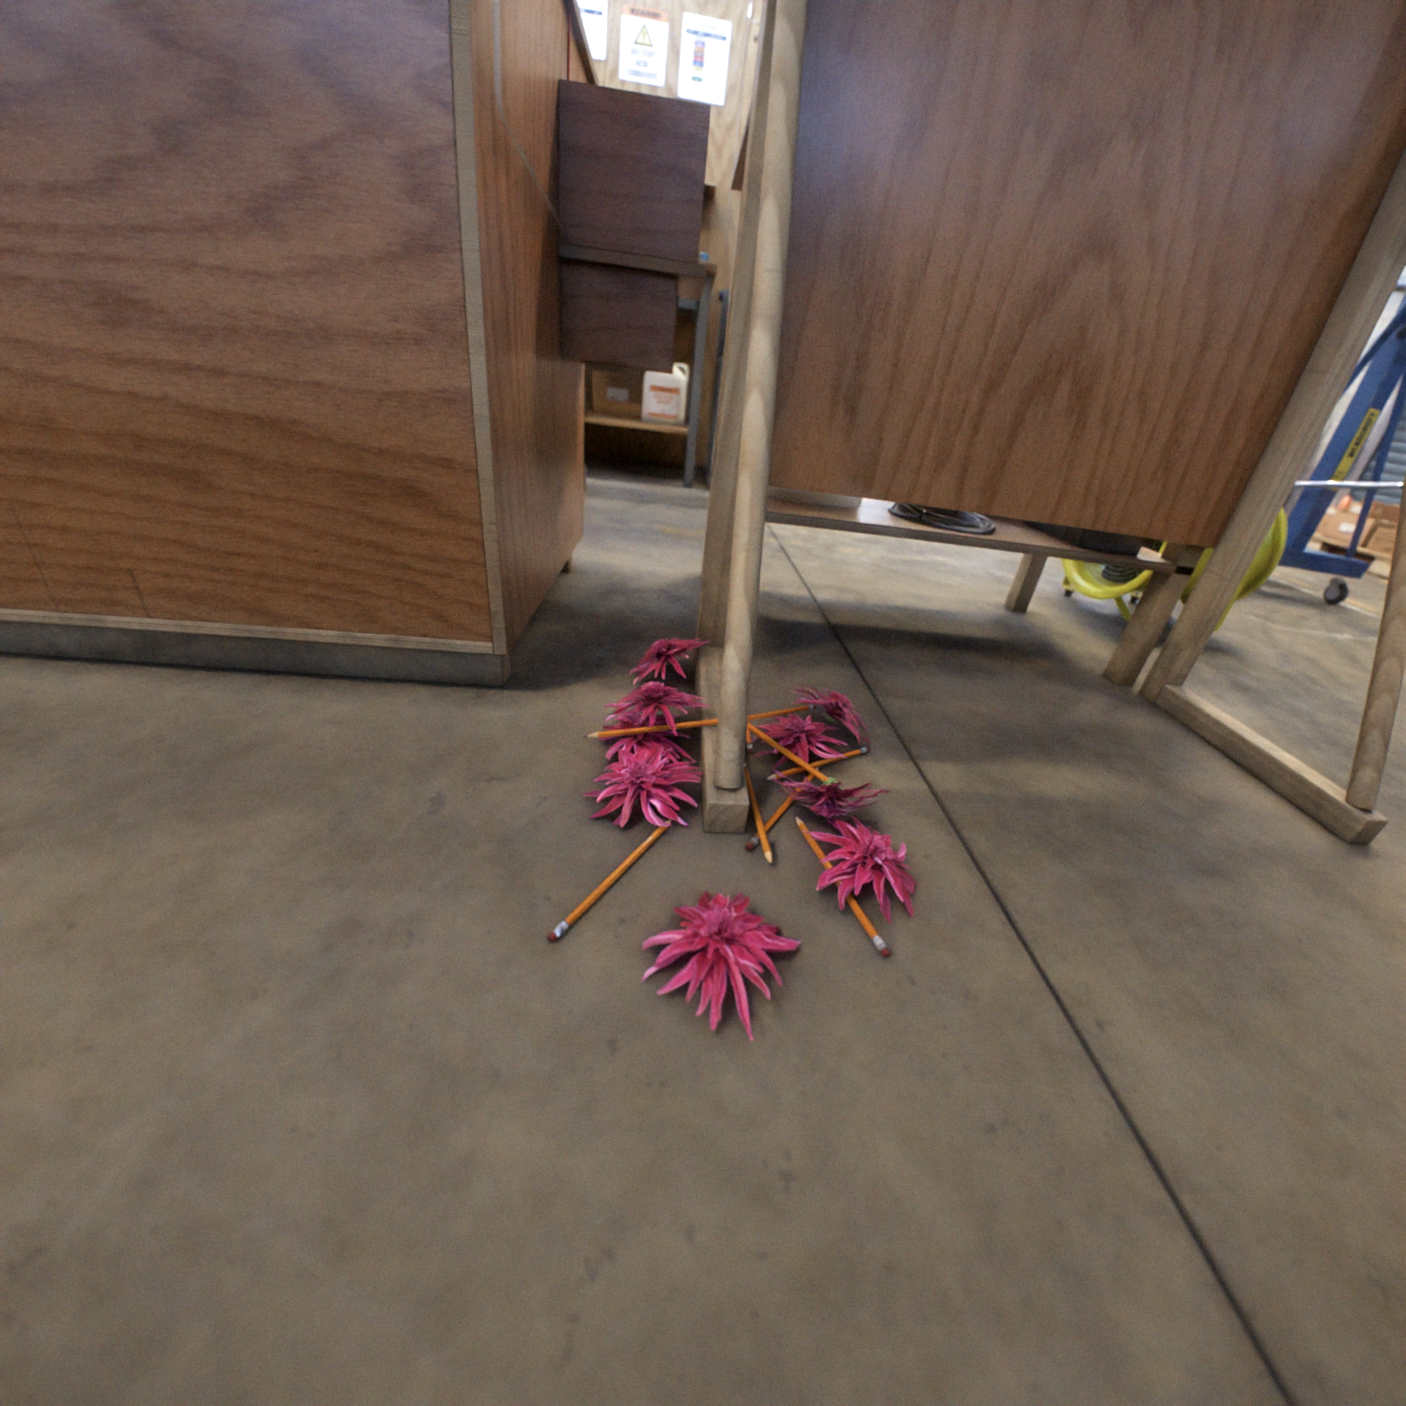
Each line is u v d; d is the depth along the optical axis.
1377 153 0.650
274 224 0.483
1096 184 0.659
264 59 0.423
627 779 0.578
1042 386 0.779
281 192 0.472
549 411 0.860
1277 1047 0.435
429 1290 0.262
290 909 0.439
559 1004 0.405
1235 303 0.738
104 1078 0.315
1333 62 0.599
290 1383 0.225
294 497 0.607
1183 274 0.716
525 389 0.713
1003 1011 0.443
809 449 0.799
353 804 0.552
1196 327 0.751
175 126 0.438
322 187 0.473
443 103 0.453
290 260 0.498
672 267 0.844
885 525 0.895
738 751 0.573
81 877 0.432
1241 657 1.385
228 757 0.586
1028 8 0.568
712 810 0.569
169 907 0.423
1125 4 0.568
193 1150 0.294
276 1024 0.362
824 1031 0.412
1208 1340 0.272
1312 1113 0.387
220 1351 0.229
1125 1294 0.289
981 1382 0.254
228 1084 0.326
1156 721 0.971
